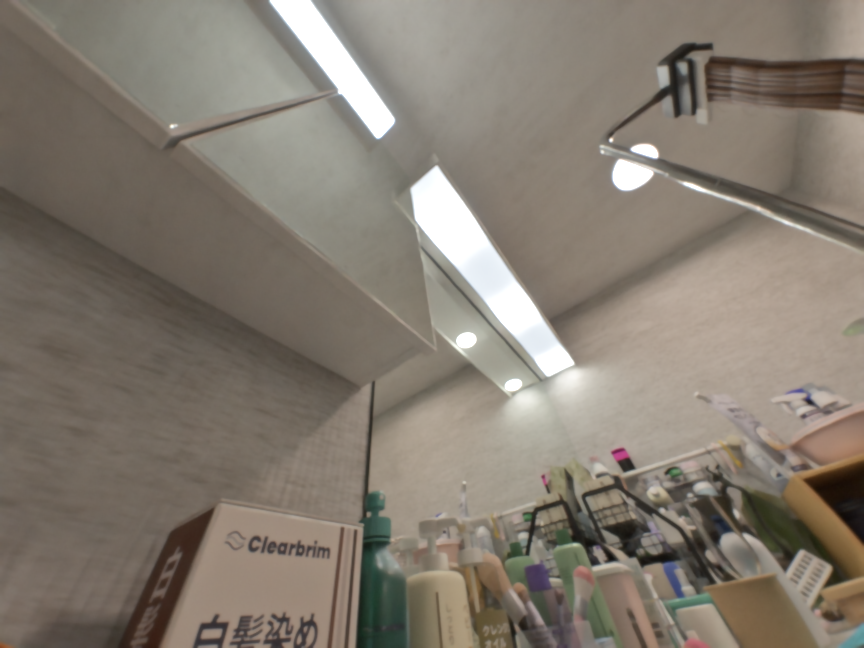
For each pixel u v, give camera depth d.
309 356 0.358
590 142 1.351
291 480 0.267
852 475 0.883
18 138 0.189
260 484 0.245
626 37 1.115
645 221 1.659
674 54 0.239
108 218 0.229
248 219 0.241
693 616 0.559
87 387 0.191
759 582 0.380
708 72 0.223
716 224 1.723
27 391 0.169
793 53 1.194
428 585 0.246
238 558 0.145
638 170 1.377
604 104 1.256
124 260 0.251
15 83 0.170
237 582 0.140
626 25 1.092
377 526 0.238
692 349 1.465
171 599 0.126
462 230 1.125
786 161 1.508
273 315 0.310
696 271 1.668
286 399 0.307
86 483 0.170
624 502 0.913
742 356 1.328
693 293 1.612
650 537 0.839
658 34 1.118
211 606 0.129
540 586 0.291
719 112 1.323
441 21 1.034
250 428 0.262
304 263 0.273
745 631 0.369
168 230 0.240
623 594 0.510
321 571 0.172
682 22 1.101
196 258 0.259
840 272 1.274
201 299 0.288
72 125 0.188
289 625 0.147
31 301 0.190
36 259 0.203
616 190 1.518
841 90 0.160
